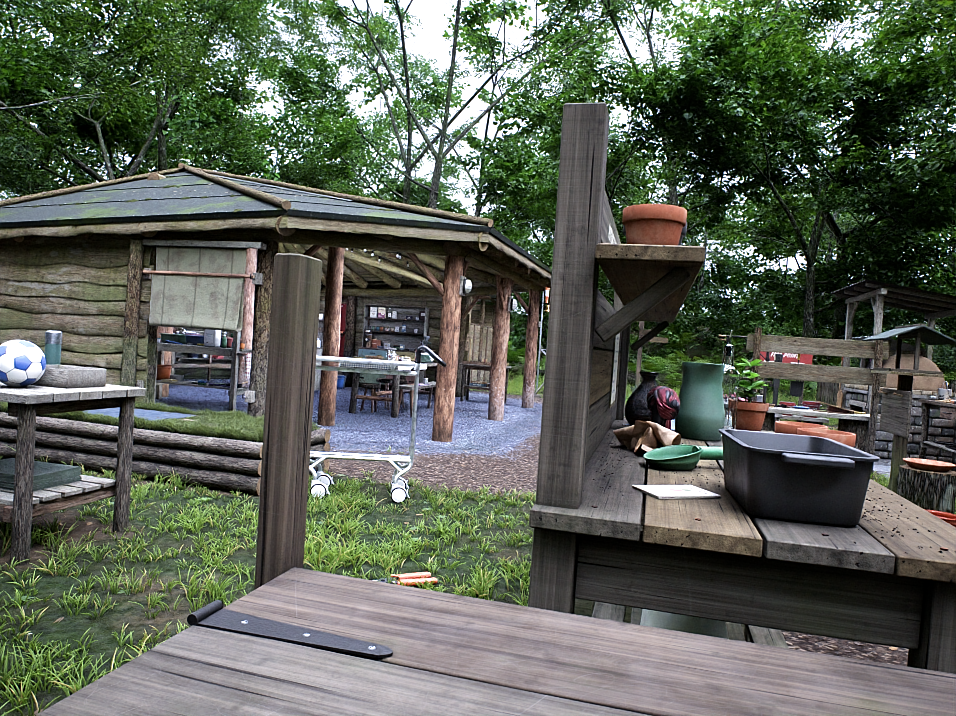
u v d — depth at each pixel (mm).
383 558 3221
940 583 812
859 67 20702
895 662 2477
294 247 13303
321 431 5189
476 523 4033
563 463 932
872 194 22731
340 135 23108
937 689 540
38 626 2295
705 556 900
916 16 14774
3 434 4904
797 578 871
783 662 575
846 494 915
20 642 2172
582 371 925
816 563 821
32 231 7276
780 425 1419
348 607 633
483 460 6354
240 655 522
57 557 2973
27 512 2856
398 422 8858
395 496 4444
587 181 924
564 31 31128
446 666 530
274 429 721
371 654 536
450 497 4675
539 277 10744
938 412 8298
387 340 14392
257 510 4025
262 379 6874
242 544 3365
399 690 488
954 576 782
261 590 659
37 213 7696
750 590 886
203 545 3288
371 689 486
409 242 7237
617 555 930
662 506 983
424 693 486
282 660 520
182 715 435
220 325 6800
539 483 940
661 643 600
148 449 4583
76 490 3172
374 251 12966
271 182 9094
